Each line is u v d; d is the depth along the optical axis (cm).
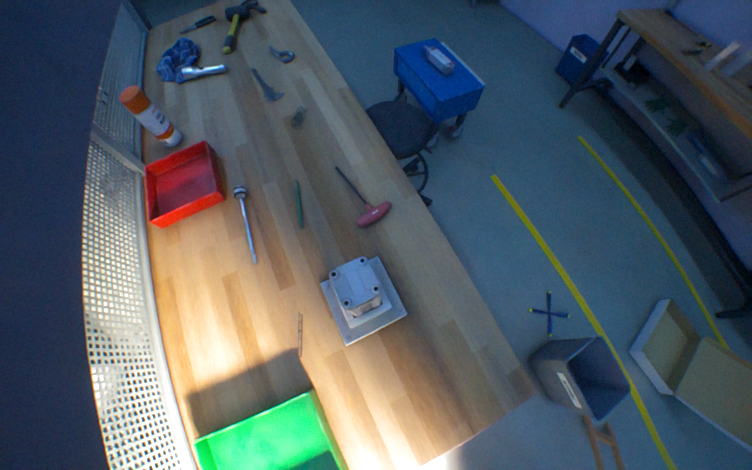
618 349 132.2
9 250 11.9
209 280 59.9
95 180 51.8
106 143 57.4
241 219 66.1
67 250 16.5
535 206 168.6
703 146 140.0
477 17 260.5
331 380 52.0
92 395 13.7
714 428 109.3
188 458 42.8
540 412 121.6
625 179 178.5
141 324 50.3
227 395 50.3
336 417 49.2
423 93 154.3
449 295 58.8
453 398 50.5
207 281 59.8
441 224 163.3
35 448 9.5
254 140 76.3
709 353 114.8
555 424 118.8
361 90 210.2
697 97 145.6
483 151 186.0
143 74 91.9
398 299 57.3
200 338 54.7
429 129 115.3
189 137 77.3
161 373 49.0
